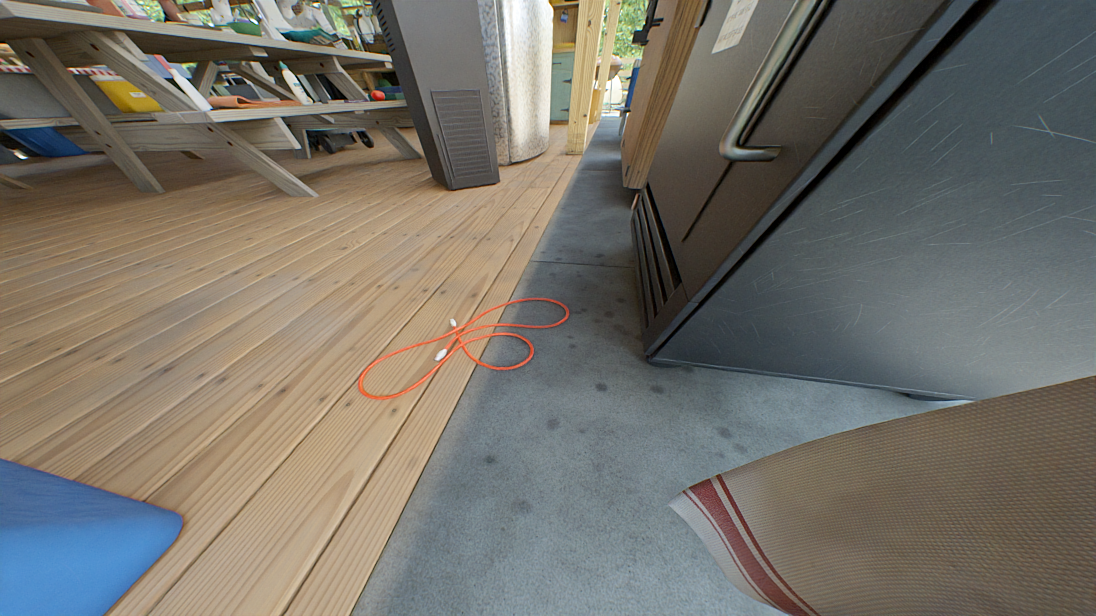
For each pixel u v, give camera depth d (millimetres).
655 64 820
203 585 284
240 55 1359
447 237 961
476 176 1407
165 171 2199
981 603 73
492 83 1481
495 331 571
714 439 381
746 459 359
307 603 271
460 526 315
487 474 357
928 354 274
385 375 492
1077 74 109
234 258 893
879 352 285
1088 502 69
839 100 141
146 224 1193
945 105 123
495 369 492
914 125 130
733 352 338
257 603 272
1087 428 74
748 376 460
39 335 617
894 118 130
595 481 346
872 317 244
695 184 316
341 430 412
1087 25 99
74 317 667
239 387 482
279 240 997
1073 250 166
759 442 376
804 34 176
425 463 372
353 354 535
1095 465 71
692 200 315
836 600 107
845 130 139
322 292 713
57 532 236
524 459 370
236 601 274
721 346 331
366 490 348
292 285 747
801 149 161
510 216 1102
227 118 992
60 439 418
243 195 1518
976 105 121
